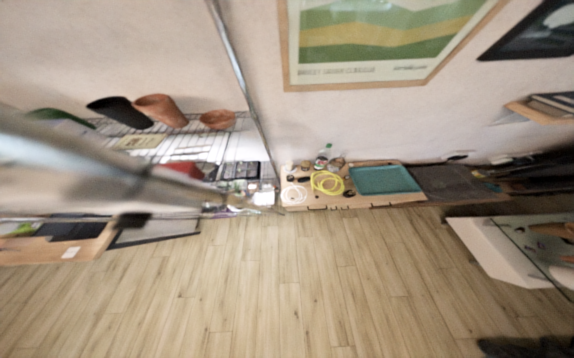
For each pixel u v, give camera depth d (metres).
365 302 0.966
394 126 0.542
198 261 1.142
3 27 0.229
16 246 0.588
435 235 1.216
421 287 1.007
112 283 1.068
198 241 1.236
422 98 0.414
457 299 0.964
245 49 0.274
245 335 0.887
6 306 1.002
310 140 0.612
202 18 0.230
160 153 0.662
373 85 0.350
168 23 0.234
